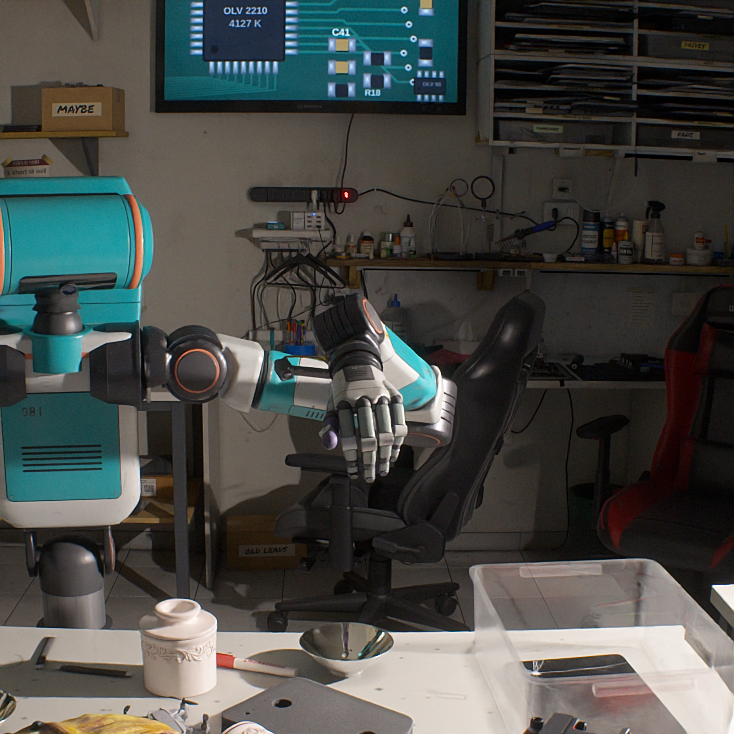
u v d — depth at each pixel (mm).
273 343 4043
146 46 3999
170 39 3956
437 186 4140
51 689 1437
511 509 4387
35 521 1637
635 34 3731
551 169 4144
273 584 4018
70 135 3786
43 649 1544
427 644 1615
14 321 1651
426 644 1614
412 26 3950
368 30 3952
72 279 1511
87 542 1709
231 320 4203
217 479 4204
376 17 3944
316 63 3975
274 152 4092
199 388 1619
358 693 1459
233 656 1563
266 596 3904
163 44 3956
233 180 4105
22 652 1545
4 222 1451
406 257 4120
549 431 4333
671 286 4244
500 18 4027
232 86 3989
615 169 4051
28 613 3679
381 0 3932
